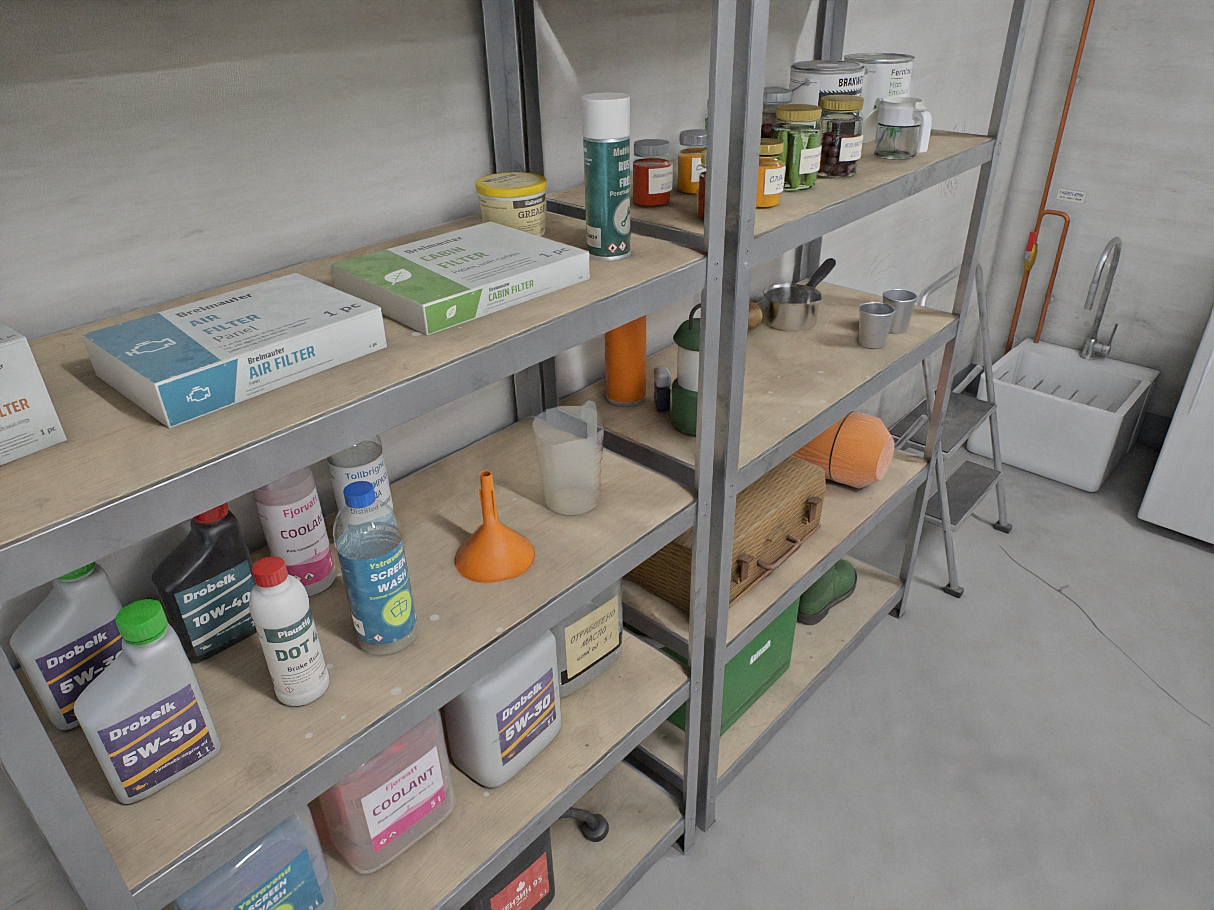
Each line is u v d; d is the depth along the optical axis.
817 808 2.031
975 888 1.855
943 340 2.060
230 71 1.106
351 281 1.088
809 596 2.347
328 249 1.294
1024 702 2.296
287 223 1.233
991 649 2.467
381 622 1.114
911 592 2.686
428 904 1.286
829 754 2.164
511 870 1.559
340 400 0.866
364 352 0.956
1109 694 2.314
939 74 2.596
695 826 1.997
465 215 1.462
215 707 1.074
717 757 1.887
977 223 2.001
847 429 2.129
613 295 1.106
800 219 1.381
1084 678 2.365
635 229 1.400
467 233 1.218
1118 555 2.823
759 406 1.727
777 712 2.130
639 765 2.147
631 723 1.574
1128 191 3.107
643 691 1.640
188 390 0.823
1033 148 3.262
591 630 1.596
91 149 1.021
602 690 1.644
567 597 1.254
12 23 0.927
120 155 1.046
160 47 1.038
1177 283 3.118
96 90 1.005
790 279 2.351
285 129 1.184
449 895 1.299
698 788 1.931
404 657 1.142
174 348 0.866
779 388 1.793
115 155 1.042
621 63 1.610
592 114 1.123
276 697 1.086
